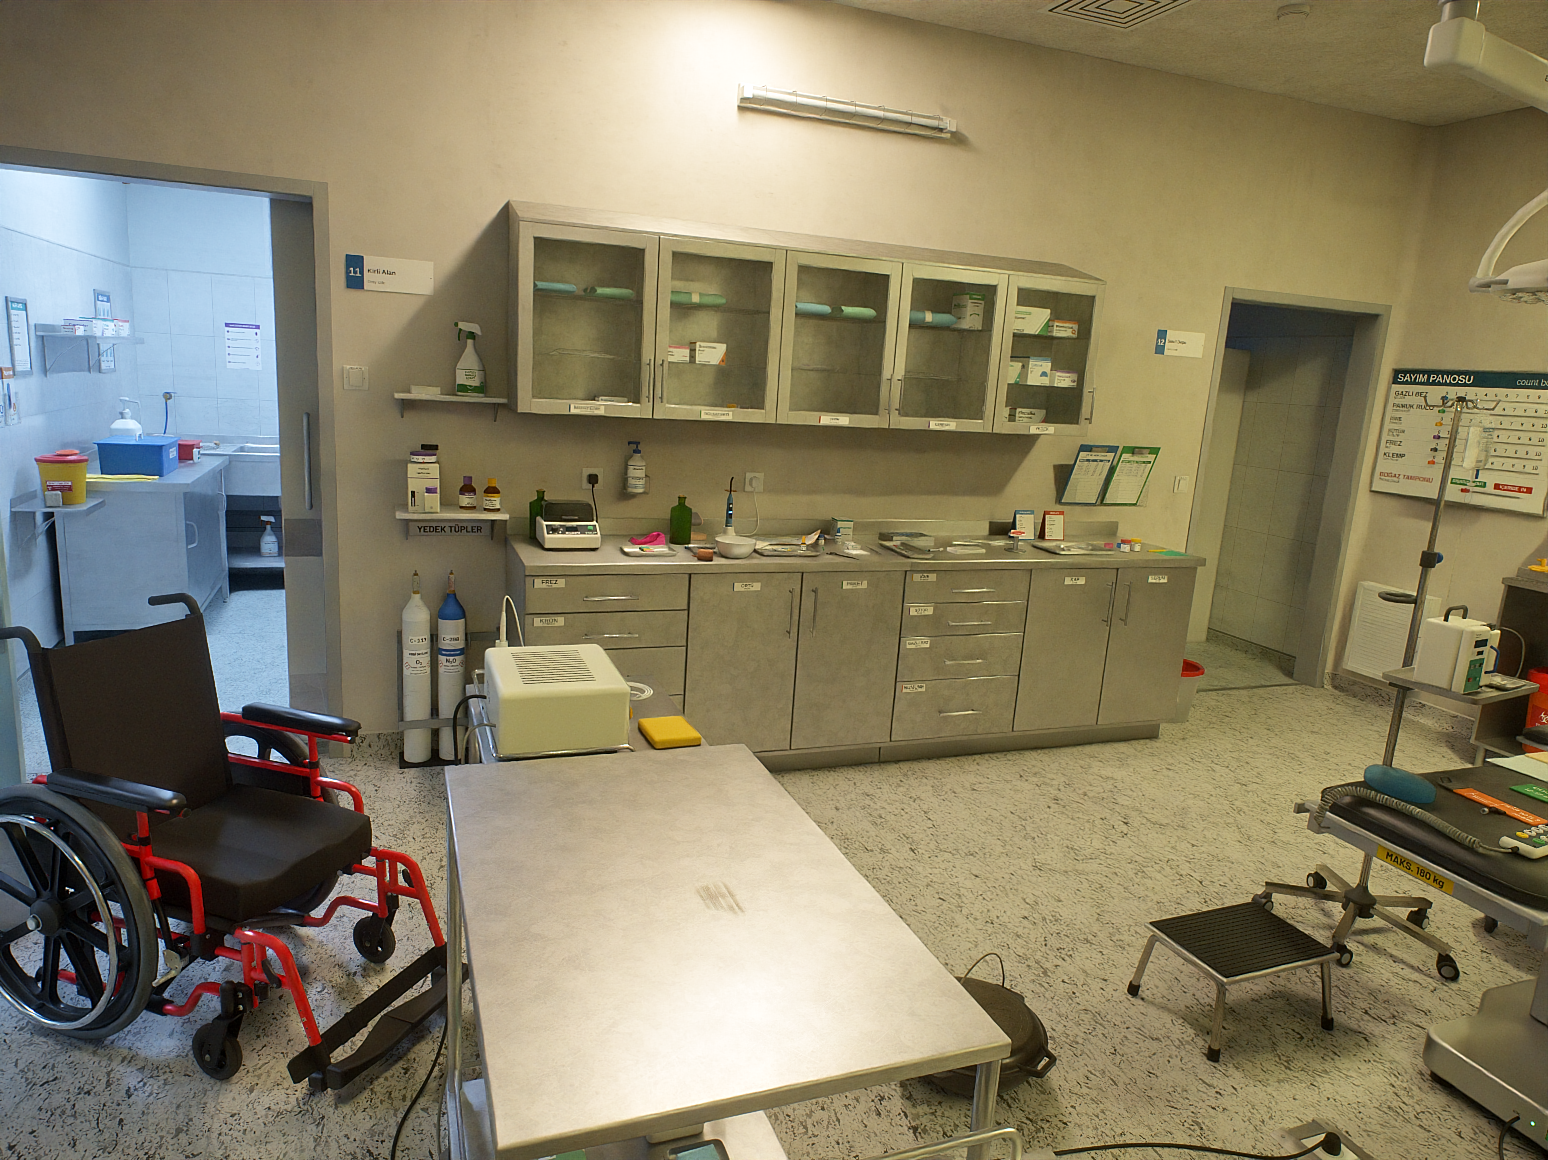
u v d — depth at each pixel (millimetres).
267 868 2258
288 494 3835
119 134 3276
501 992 1117
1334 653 5763
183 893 2201
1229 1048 2517
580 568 3492
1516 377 4816
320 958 2651
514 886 1342
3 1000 2408
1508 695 2711
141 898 2132
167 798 2072
